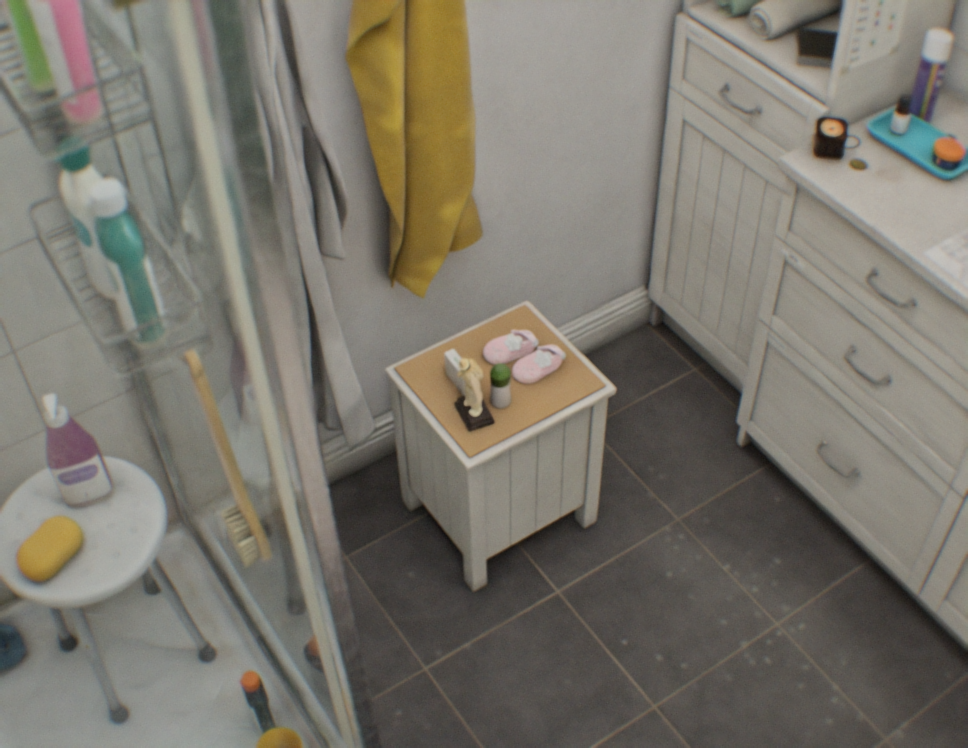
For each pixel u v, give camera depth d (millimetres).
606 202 2651
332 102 2038
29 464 2141
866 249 2062
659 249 2805
